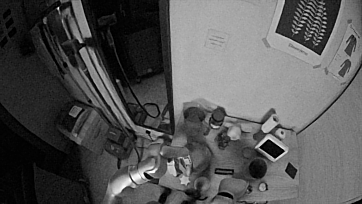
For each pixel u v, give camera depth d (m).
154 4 0.359
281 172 0.533
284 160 0.572
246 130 0.665
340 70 0.255
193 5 0.350
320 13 0.173
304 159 0.544
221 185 0.323
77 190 0.866
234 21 0.355
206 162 0.592
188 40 0.466
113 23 0.443
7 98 0.390
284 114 0.616
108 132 1.254
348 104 0.254
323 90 0.384
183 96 0.747
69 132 0.978
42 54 0.403
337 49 0.212
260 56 0.422
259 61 0.440
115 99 1.007
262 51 0.403
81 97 1.229
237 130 0.617
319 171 0.370
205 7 0.345
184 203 1.101
